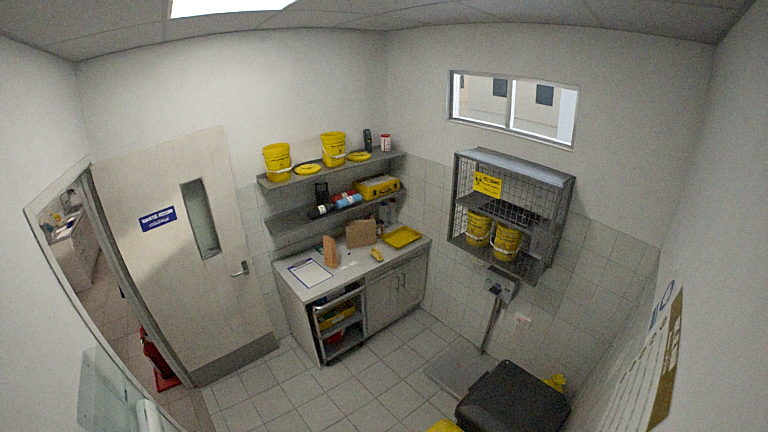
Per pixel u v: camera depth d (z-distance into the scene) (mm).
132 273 1516
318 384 2317
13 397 258
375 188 2556
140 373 2122
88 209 1249
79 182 1169
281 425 1925
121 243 1420
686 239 694
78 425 410
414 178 2666
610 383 864
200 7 888
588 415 873
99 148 1279
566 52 1294
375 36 2254
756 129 296
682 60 814
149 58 1297
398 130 2627
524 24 1415
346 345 2552
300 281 2202
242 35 1620
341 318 2426
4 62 402
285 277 2244
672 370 369
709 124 696
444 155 2312
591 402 986
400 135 2628
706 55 712
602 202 1420
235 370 2351
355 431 1919
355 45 2181
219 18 1145
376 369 2474
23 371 315
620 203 1326
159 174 1500
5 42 394
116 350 2296
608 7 754
